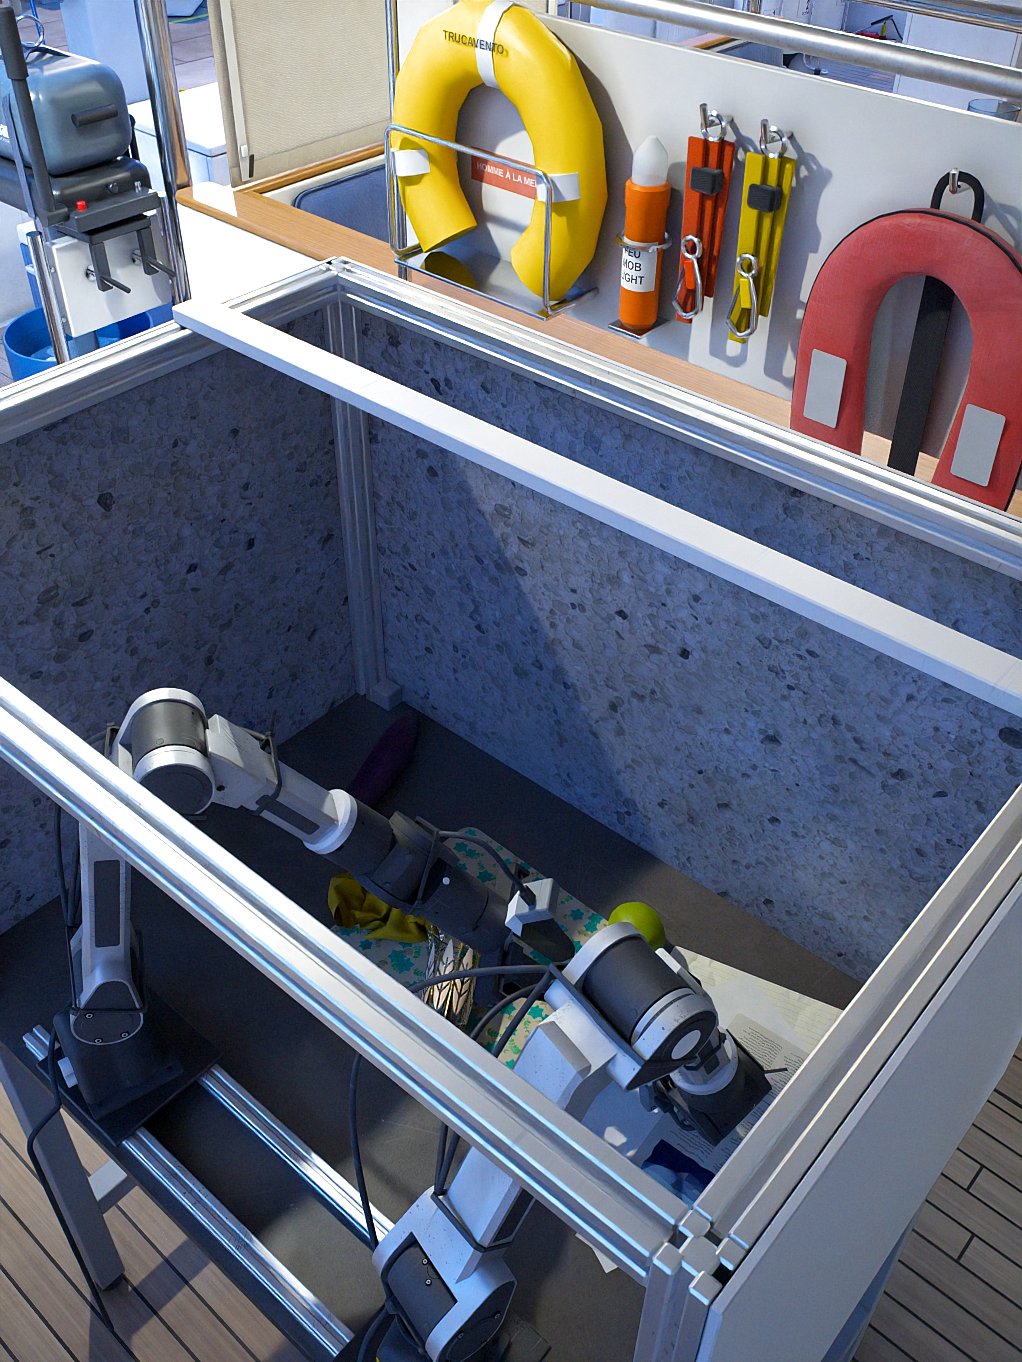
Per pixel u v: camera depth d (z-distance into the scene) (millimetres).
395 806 1535
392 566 1543
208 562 1376
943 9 1385
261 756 1042
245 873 684
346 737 1627
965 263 1437
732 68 1591
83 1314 1766
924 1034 619
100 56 5614
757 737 1266
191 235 2624
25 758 759
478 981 1180
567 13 5857
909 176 1505
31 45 2501
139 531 1282
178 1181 1147
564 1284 1101
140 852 704
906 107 1467
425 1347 917
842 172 1559
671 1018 839
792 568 881
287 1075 1253
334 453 1455
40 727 772
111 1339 1741
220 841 1488
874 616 841
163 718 993
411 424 1042
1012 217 1447
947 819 1154
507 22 1688
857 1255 878
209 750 980
